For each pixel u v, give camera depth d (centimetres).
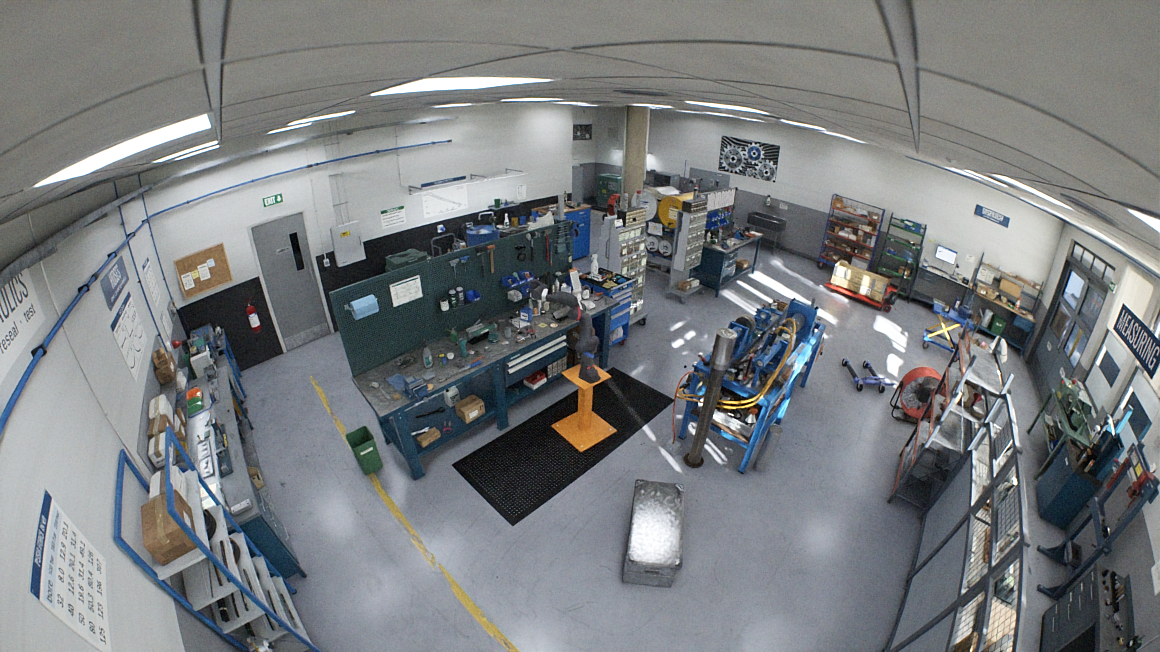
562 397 482.8
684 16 37.1
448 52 64.2
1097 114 11.9
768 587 273.2
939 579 192.8
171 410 219.8
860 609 240.3
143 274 276.2
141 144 69.1
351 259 568.4
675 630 250.2
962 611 137.6
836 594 257.0
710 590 276.8
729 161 1002.1
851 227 791.2
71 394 98.9
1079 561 158.3
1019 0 7.8
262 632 171.6
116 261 199.2
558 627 254.5
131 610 78.4
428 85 131.8
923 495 310.9
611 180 1234.2
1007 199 527.8
